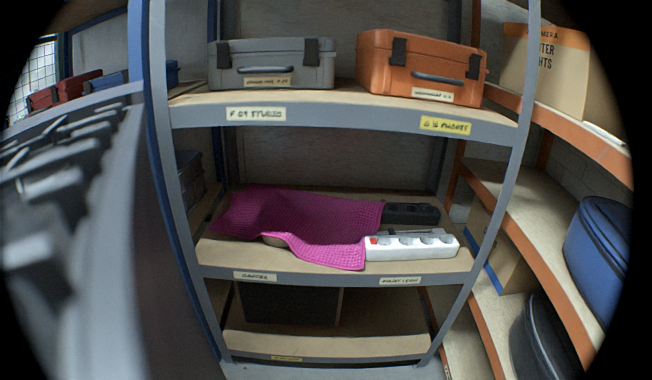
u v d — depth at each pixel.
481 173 0.798
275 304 0.893
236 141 0.958
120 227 0.110
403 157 1.008
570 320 0.324
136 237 0.126
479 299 0.714
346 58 0.842
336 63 0.852
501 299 0.703
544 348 0.405
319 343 0.911
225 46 0.518
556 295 0.384
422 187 1.066
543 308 0.499
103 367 0.053
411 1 0.723
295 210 0.847
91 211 0.122
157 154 0.539
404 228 0.819
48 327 0.078
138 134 0.244
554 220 0.569
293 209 0.848
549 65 0.461
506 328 0.608
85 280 0.079
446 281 0.673
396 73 0.523
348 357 0.863
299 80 0.565
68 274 0.072
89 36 0.741
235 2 0.743
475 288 0.754
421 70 0.518
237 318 0.986
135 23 0.378
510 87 0.646
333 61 0.546
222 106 0.473
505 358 0.526
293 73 0.558
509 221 0.593
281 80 0.566
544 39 0.448
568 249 0.416
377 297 1.099
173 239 0.631
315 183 1.073
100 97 0.360
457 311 0.736
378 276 0.662
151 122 0.499
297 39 0.520
